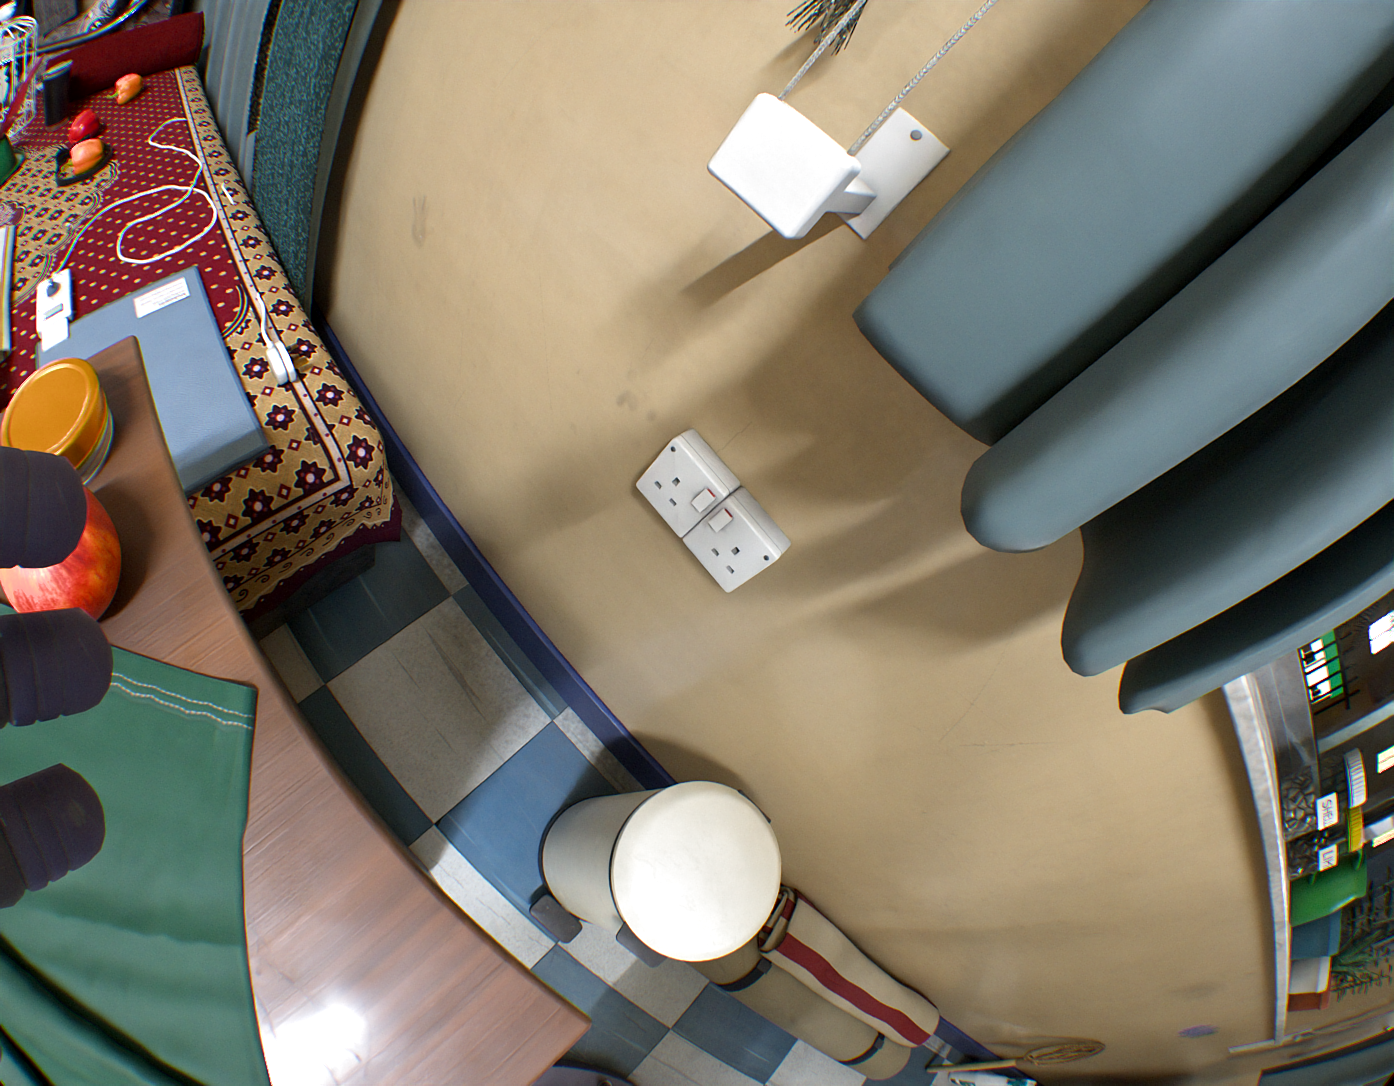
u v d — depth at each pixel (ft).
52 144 1.123
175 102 1.914
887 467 1.403
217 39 2.102
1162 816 1.244
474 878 2.494
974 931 2.145
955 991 2.606
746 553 1.715
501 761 2.916
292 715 0.609
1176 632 0.491
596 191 1.484
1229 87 0.226
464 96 1.547
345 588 2.869
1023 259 0.503
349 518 2.139
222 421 1.580
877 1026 2.559
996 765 1.616
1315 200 0.194
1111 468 0.452
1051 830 1.578
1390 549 0.279
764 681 2.120
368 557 2.767
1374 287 0.173
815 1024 2.514
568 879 2.302
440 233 1.997
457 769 2.760
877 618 1.654
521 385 2.139
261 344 1.832
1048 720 1.417
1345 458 0.273
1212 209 0.343
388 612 2.959
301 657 2.548
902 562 1.509
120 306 1.397
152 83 1.812
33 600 0.315
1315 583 0.417
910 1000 2.644
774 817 2.616
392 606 2.989
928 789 1.866
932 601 1.505
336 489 1.903
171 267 1.649
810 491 1.587
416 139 1.802
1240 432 0.544
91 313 1.282
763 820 2.256
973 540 1.342
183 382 1.519
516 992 0.571
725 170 0.757
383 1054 0.421
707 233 1.364
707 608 2.108
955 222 0.536
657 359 1.680
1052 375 0.599
